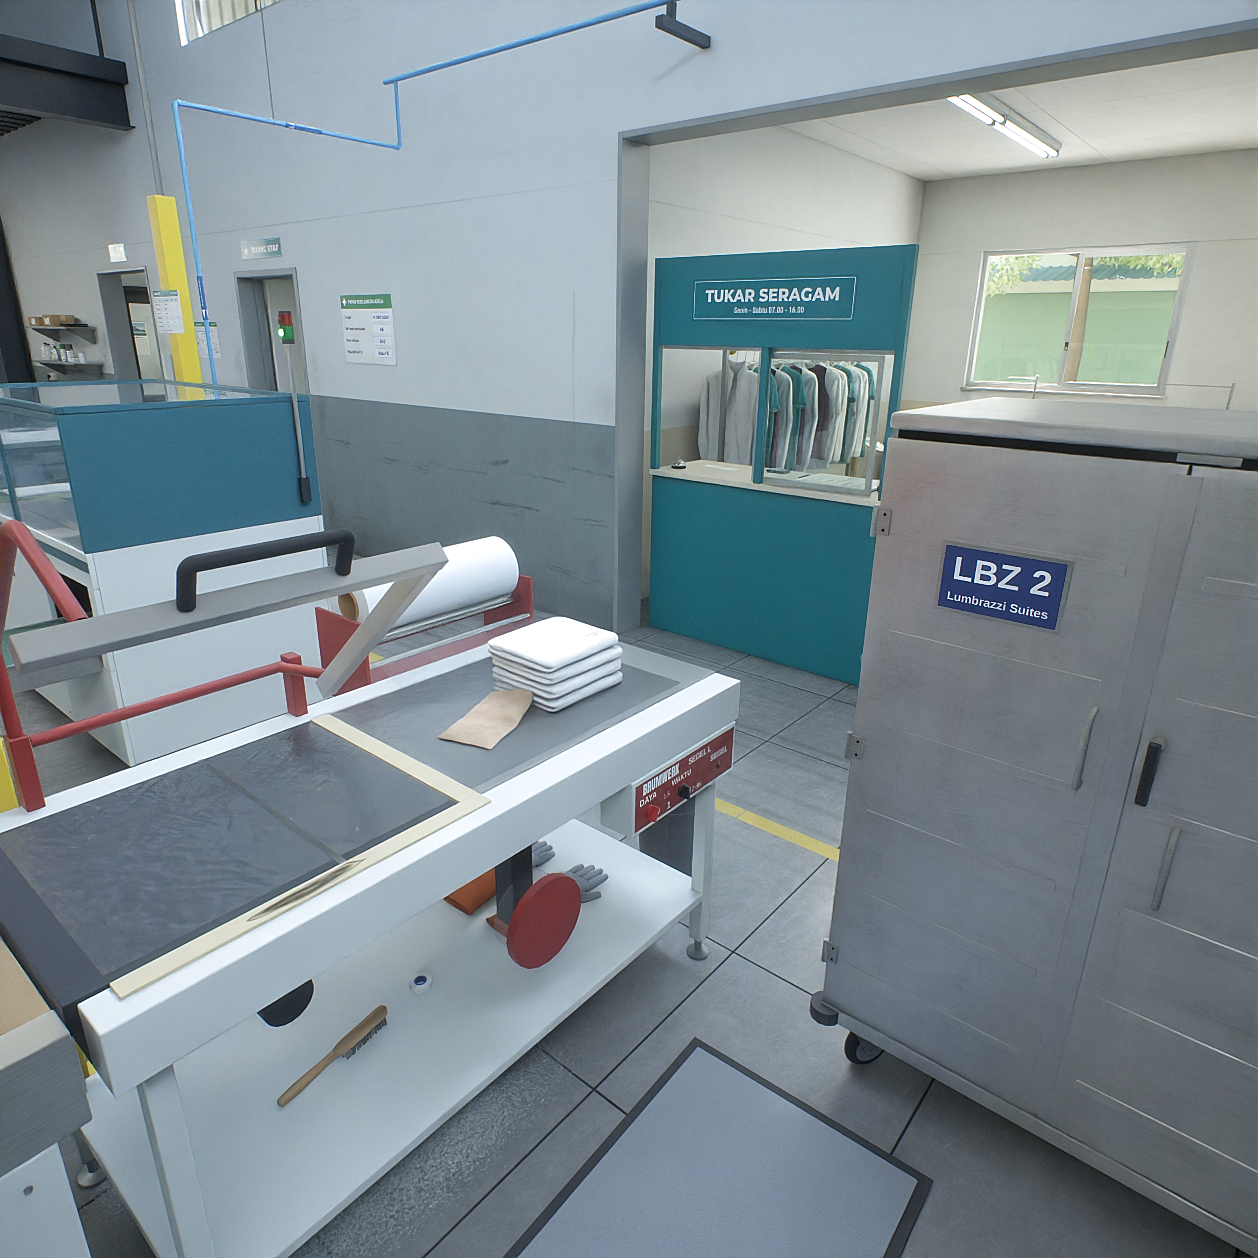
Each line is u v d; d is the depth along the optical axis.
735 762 3.421
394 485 5.917
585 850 2.444
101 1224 1.627
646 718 1.883
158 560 3.029
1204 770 1.307
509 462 5.082
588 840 2.492
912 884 1.699
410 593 1.482
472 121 4.592
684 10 3.638
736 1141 1.803
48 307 9.374
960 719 1.545
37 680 2.889
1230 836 1.303
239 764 1.651
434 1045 1.770
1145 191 6.405
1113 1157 1.564
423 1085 1.676
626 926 2.134
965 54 2.993
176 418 2.969
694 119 3.724
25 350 6.871
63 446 2.721
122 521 2.908
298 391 7.143
